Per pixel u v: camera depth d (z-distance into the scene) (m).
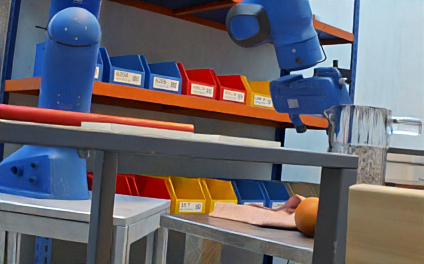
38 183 1.128
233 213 0.892
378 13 3.689
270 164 3.041
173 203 2.087
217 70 2.769
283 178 3.114
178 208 2.082
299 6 1.072
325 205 0.485
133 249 2.488
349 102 1.072
